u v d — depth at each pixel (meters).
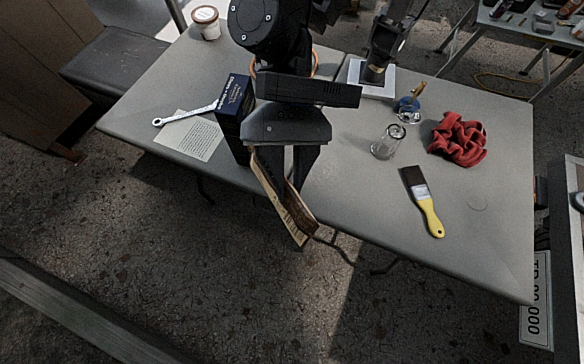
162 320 1.105
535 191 0.777
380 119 0.663
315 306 1.126
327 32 1.975
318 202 0.561
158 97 0.702
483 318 1.101
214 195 1.367
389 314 1.110
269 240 1.255
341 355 1.043
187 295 1.149
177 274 1.189
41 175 1.428
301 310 1.117
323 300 1.136
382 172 0.593
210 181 1.405
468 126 0.614
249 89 0.456
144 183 1.402
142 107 0.686
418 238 0.524
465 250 0.513
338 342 1.065
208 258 1.221
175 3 1.251
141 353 0.960
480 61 1.820
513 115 0.667
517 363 1.029
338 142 0.632
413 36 1.948
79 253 1.235
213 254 1.229
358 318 1.104
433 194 0.568
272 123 0.278
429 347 1.055
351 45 1.906
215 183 1.399
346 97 0.259
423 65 1.805
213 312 1.118
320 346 1.059
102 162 1.460
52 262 1.217
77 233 1.275
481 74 1.749
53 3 1.084
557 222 0.701
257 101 0.694
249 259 1.217
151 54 1.006
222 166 0.603
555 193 0.741
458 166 0.599
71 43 1.205
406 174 0.574
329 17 0.257
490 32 1.964
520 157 0.609
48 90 1.188
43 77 1.151
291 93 0.227
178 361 0.953
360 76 0.701
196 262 1.213
